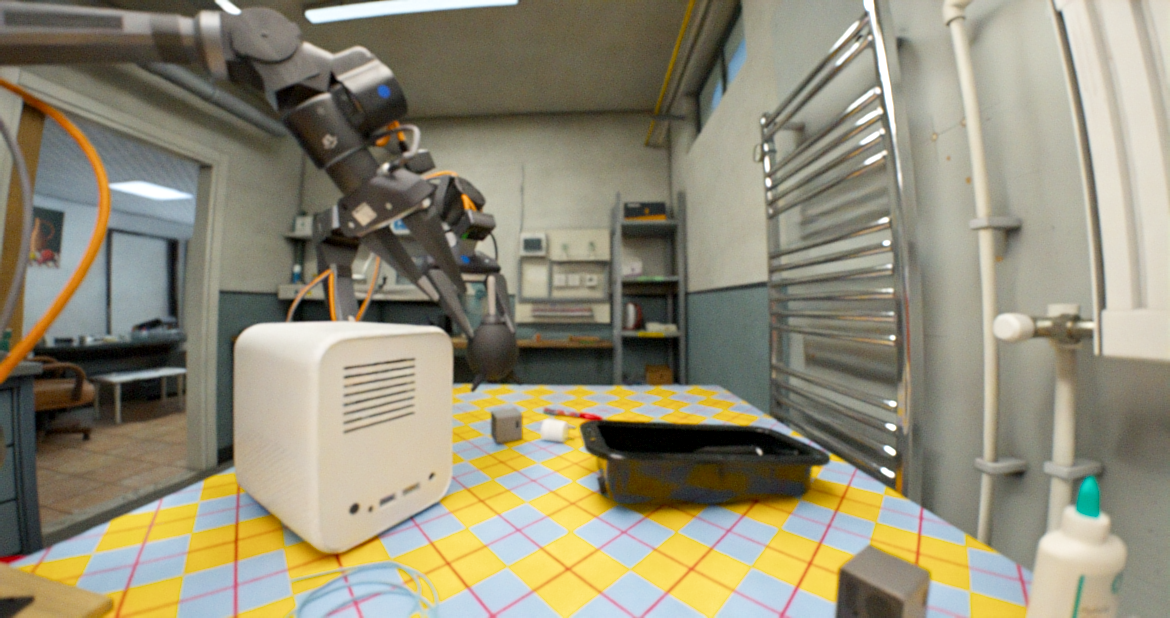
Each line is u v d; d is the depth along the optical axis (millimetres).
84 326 3816
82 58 233
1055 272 402
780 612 265
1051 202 405
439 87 2590
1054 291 403
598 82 2549
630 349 2821
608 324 2842
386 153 3032
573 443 648
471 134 2999
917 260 560
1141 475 293
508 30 2036
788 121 927
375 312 2953
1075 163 373
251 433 386
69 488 1713
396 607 274
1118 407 324
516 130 2979
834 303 883
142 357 3362
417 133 347
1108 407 334
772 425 725
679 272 2422
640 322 2658
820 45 903
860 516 389
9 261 1336
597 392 1035
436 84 2552
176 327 4874
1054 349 401
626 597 290
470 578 312
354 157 335
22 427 1000
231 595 266
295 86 306
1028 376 434
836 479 482
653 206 2564
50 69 1368
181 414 3229
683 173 2489
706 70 2165
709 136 1914
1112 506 316
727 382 1671
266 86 296
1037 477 408
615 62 2326
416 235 373
